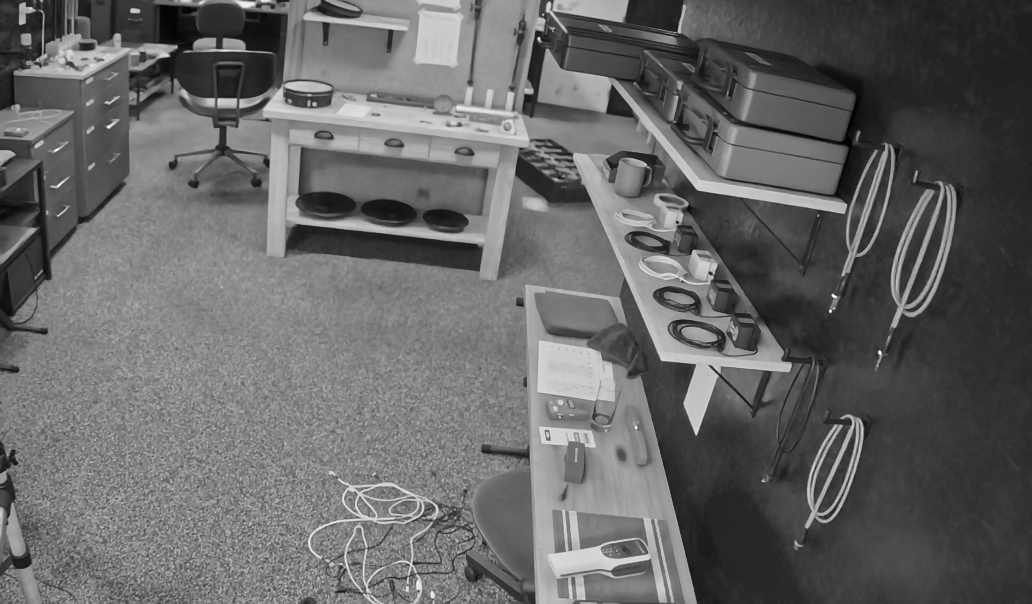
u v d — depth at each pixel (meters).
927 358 1.156
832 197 1.459
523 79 4.328
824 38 1.570
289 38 4.123
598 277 4.612
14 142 3.347
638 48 2.048
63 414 2.784
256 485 2.672
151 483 2.574
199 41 6.509
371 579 2.397
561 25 2.134
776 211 1.747
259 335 3.508
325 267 4.187
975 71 1.077
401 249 4.527
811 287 1.556
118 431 2.770
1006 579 0.904
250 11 7.273
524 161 5.836
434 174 4.554
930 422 1.128
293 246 4.346
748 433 1.769
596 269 4.706
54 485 2.458
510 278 4.418
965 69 1.101
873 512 1.244
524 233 5.013
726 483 1.852
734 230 1.976
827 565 1.359
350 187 4.551
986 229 1.041
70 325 3.305
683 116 1.620
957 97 1.122
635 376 2.342
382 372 3.416
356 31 4.144
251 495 2.625
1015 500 0.916
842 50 1.493
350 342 3.584
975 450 1.014
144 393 2.995
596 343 2.473
